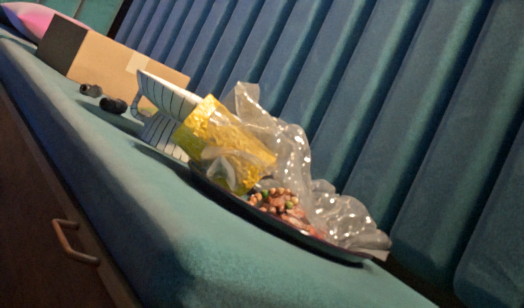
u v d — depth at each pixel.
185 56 1.912
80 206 0.873
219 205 0.811
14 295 0.942
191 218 0.660
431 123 1.022
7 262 1.033
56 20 1.705
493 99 0.922
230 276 0.606
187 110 1.018
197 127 0.908
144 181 0.758
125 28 2.443
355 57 1.233
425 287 0.998
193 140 0.910
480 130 0.918
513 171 0.843
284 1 1.555
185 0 2.070
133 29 2.362
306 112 1.291
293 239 0.778
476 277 0.819
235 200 0.803
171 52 1.982
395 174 1.025
